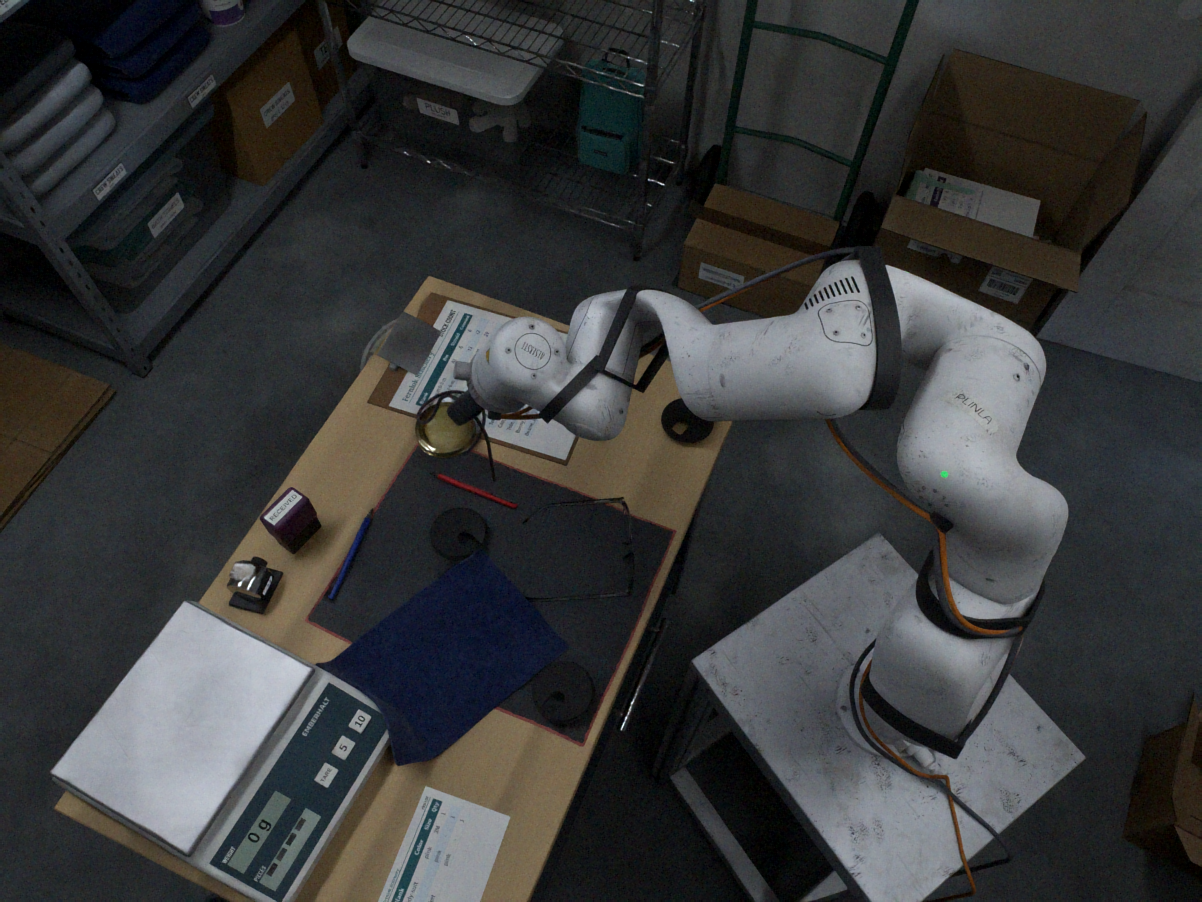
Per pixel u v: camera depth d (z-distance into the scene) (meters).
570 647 1.142
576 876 1.692
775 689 1.131
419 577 1.185
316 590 1.173
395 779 1.057
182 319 2.335
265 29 2.200
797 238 2.293
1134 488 2.149
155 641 1.047
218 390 2.226
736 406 0.732
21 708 1.824
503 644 1.137
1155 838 1.674
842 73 2.211
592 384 0.845
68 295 2.252
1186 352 2.238
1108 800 1.785
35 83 1.737
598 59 2.468
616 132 2.328
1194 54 1.860
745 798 1.770
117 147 1.939
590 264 2.466
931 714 0.791
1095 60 1.948
